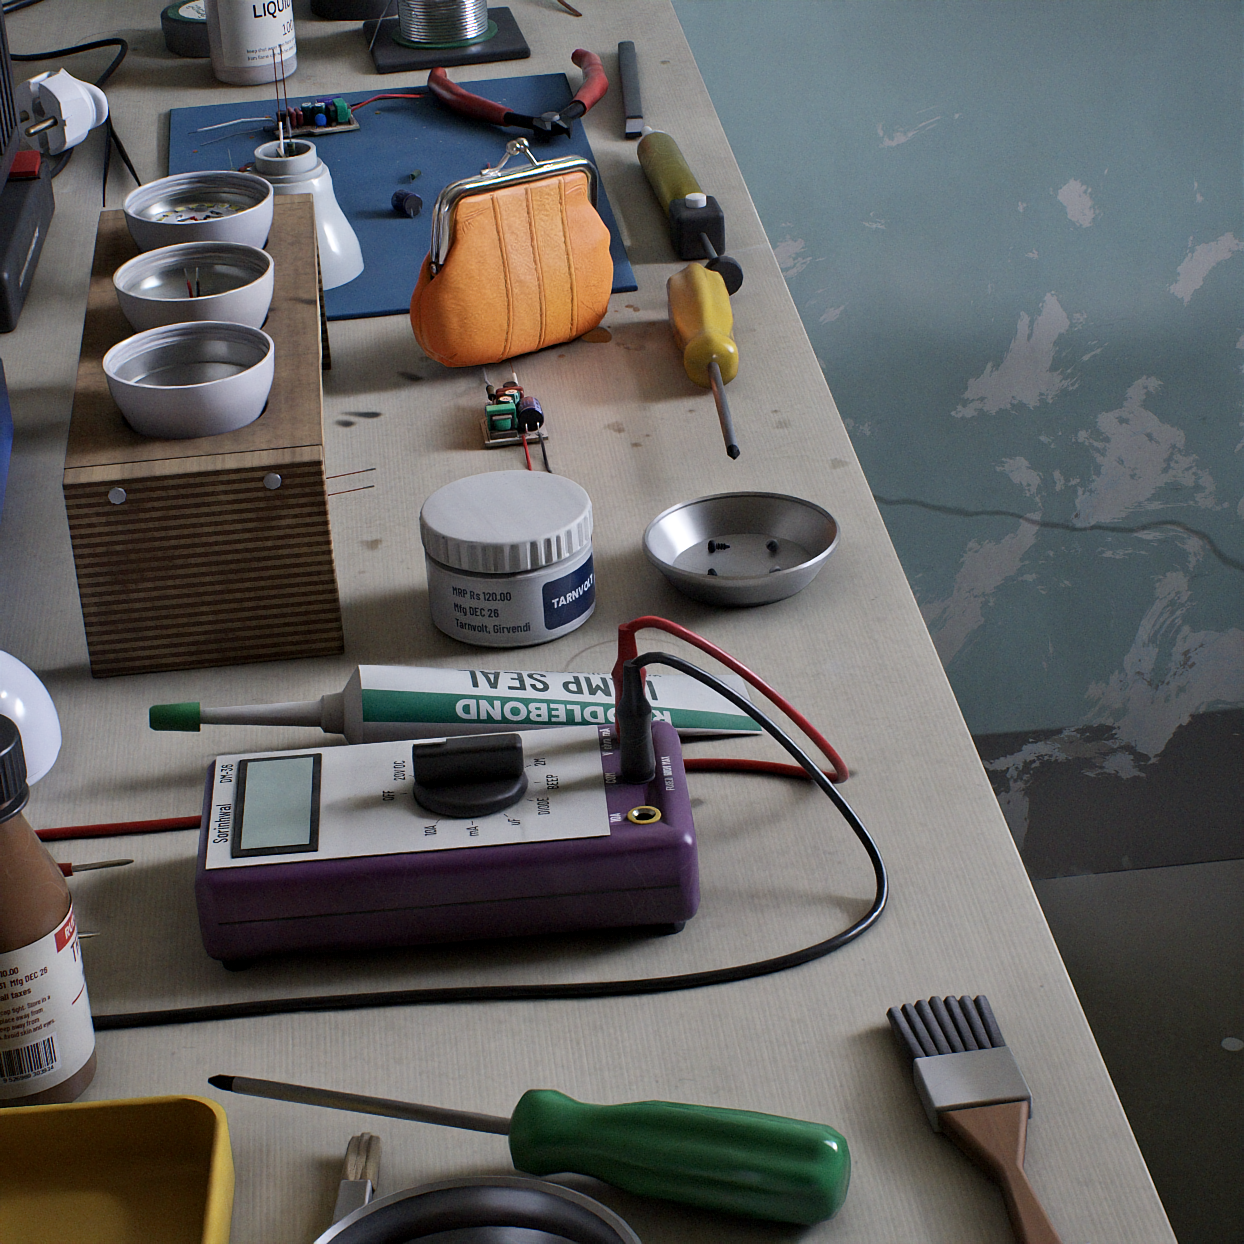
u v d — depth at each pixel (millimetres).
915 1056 806
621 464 1156
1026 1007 834
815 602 1049
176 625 1024
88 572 1012
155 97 1583
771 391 1208
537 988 850
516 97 1540
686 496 1129
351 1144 788
